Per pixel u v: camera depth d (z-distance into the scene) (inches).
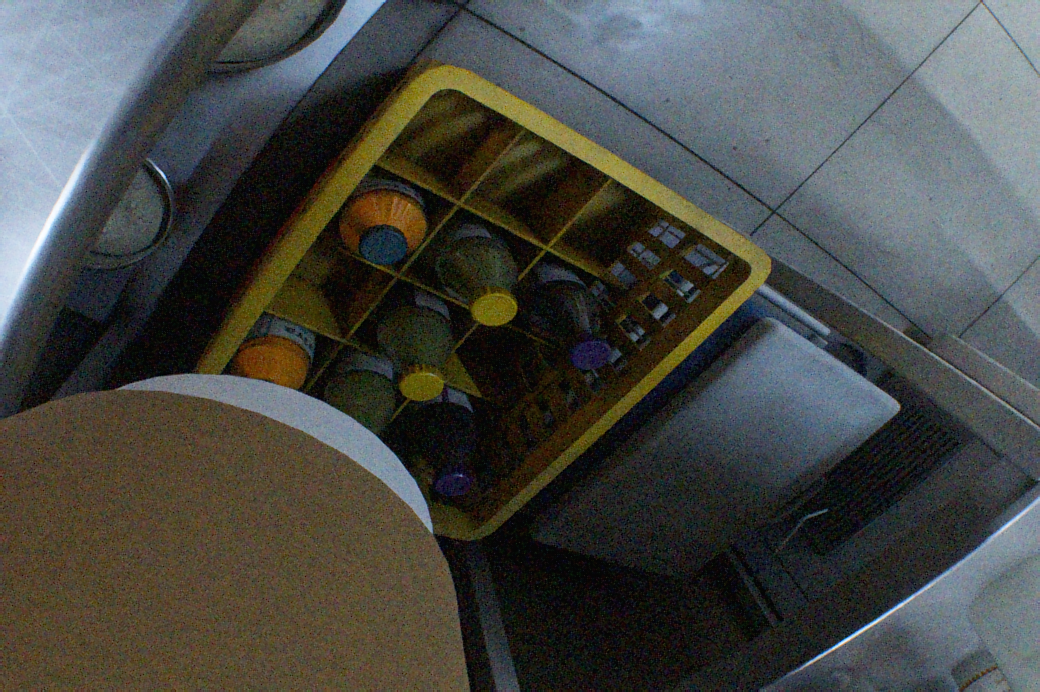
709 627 39.39
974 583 13.98
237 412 1.98
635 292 25.02
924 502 40.18
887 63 36.28
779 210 41.42
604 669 30.21
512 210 27.45
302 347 23.49
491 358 31.54
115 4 3.33
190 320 37.26
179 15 3.48
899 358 17.78
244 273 37.86
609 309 37.79
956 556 13.24
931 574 13.47
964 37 35.66
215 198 28.06
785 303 30.20
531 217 26.95
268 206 35.81
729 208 40.78
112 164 4.32
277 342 22.89
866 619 14.08
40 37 3.33
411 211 20.35
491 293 19.37
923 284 47.06
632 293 25.16
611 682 29.51
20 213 3.98
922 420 43.63
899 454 43.68
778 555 47.14
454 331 26.65
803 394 28.98
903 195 42.20
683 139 37.62
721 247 21.27
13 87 3.47
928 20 34.73
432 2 30.81
